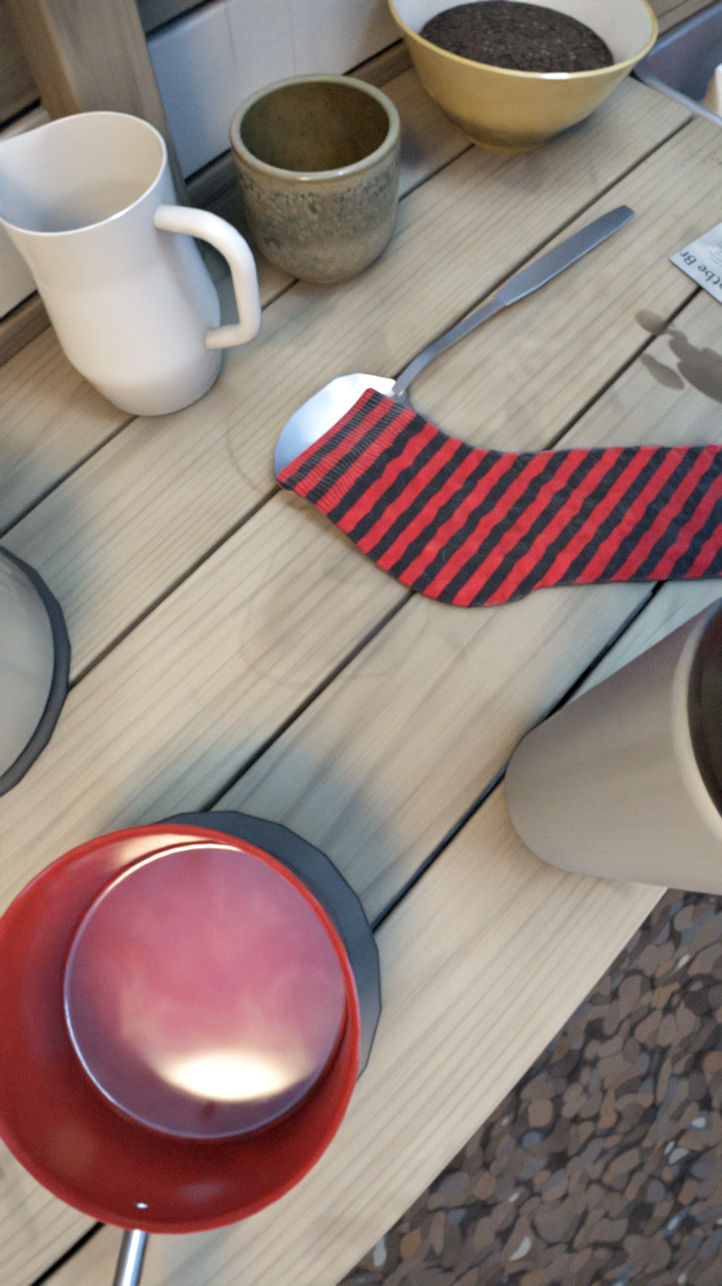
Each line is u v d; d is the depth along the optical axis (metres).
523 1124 0.807
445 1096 0.283
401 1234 0.767
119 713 0.332
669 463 0.365
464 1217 0.773
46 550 0.357
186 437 0.377
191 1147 0.264
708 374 0.391
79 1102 0.258
